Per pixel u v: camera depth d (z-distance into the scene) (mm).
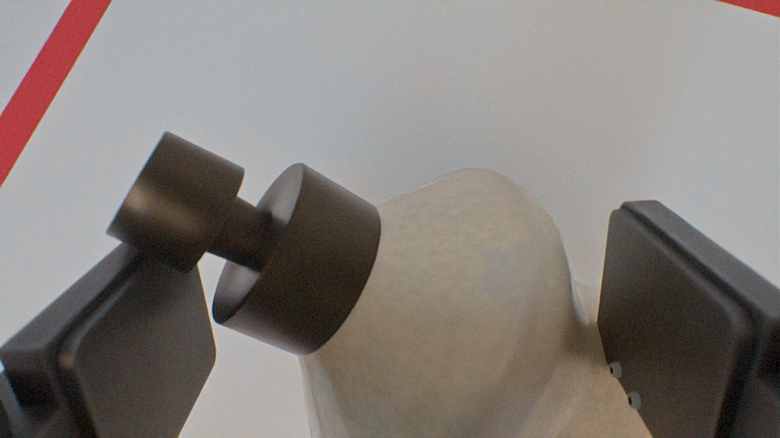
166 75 349
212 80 347
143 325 76
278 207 87
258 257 82
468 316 78
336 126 336
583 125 330
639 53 340
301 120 338
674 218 83
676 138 326
